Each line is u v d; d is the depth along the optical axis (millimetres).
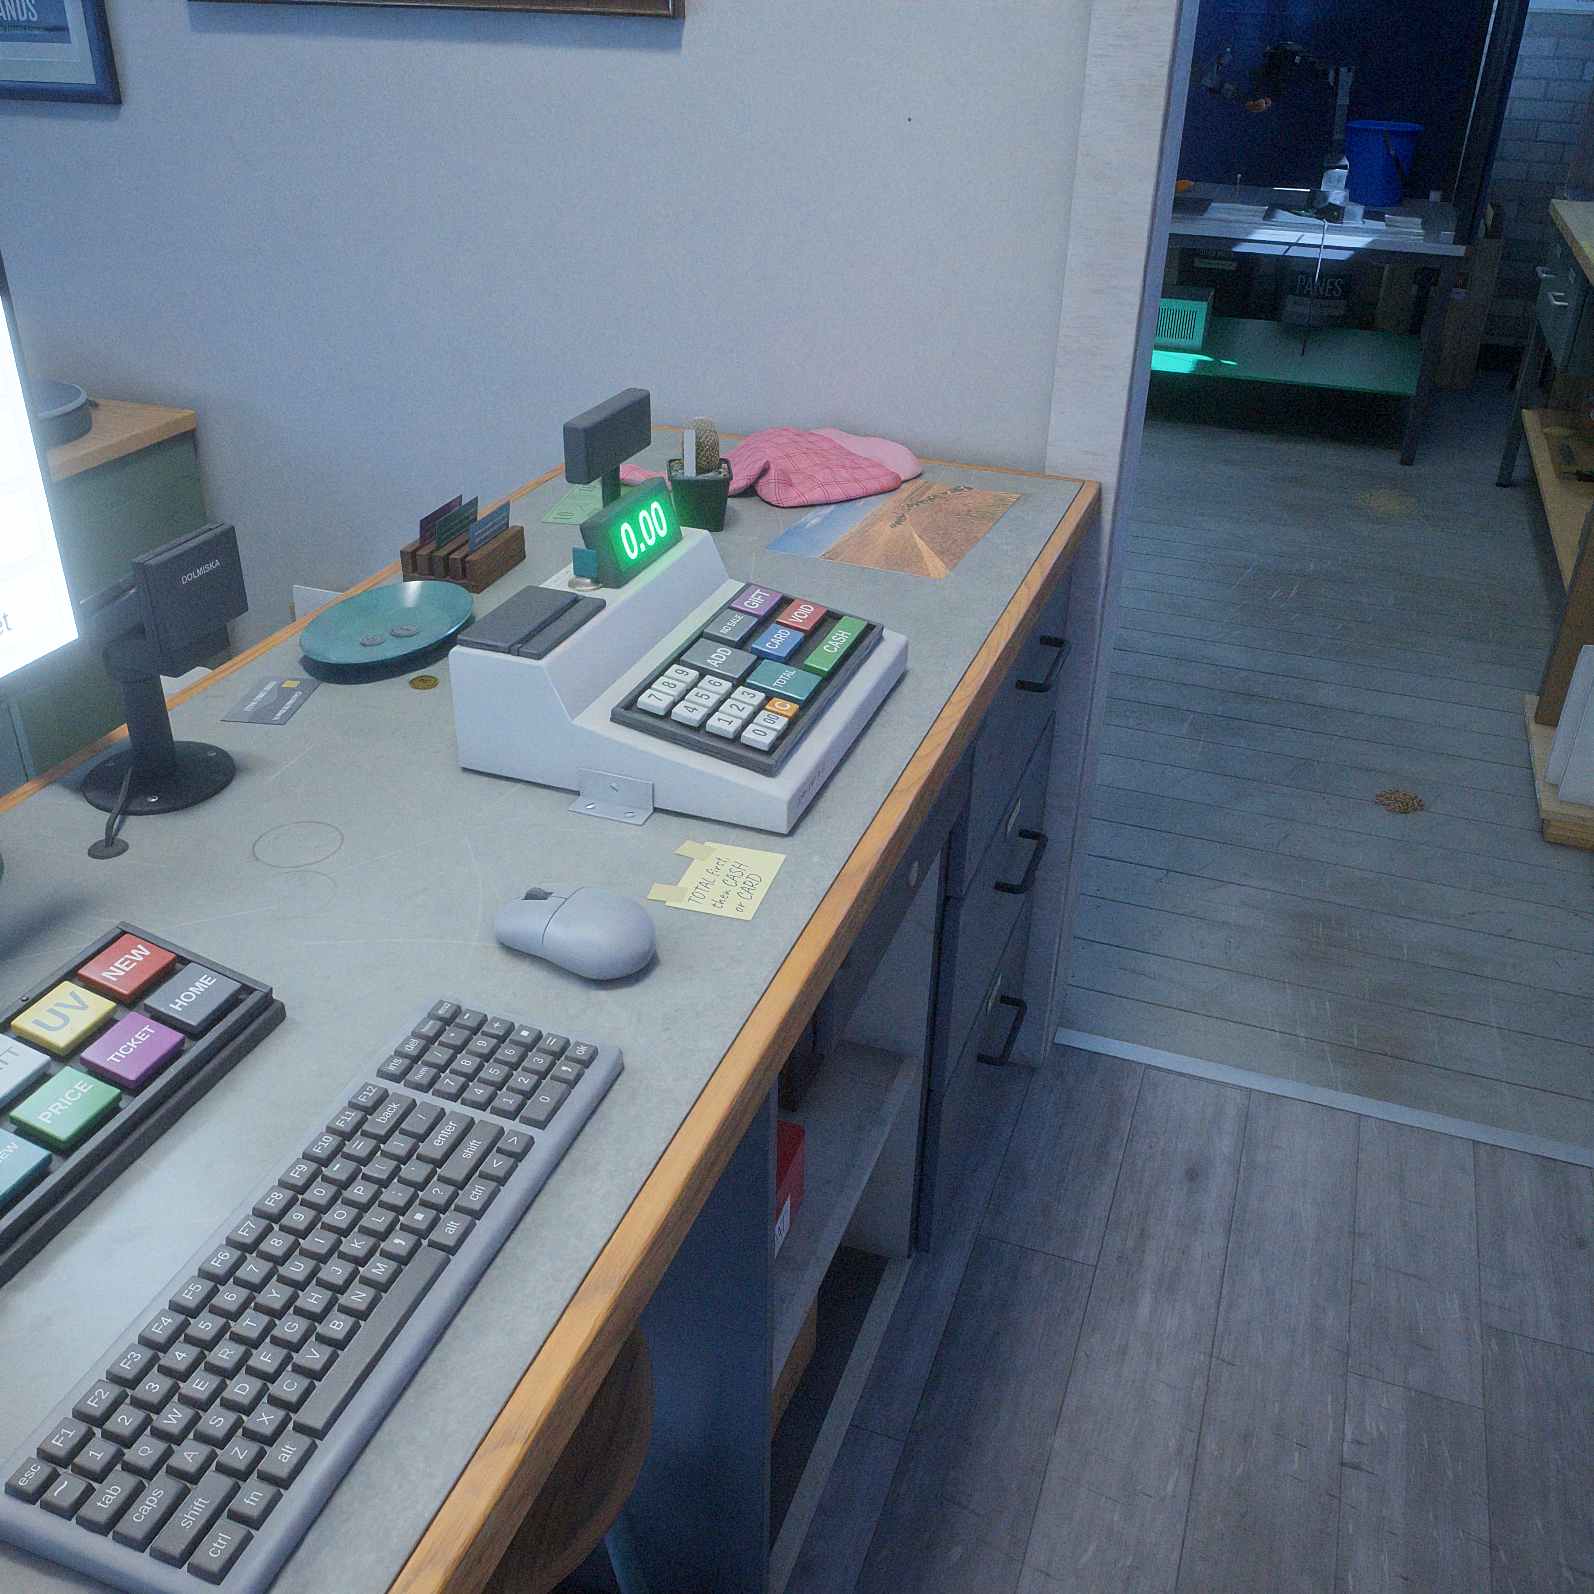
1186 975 2480
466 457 2129
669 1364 1233
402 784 1130
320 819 1083
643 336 1949
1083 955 2524
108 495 2118
